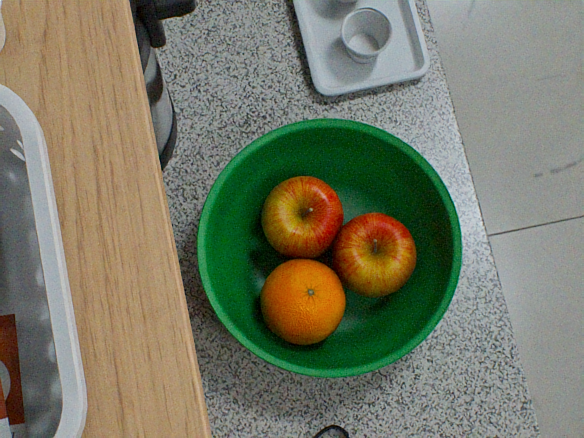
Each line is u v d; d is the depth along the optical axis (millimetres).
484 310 951
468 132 1937
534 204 1903
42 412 446
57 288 400
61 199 470
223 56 1011
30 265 461
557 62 1968
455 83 1960
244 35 1016
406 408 930
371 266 891
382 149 928
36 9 492
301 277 883
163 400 449
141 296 459
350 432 926
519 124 1940
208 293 881
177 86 1005
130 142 476
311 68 989
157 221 467
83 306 459
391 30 970
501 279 1871
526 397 932
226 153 988
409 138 990
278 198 906
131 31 490
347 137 930
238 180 927
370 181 959
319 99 1000
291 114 997
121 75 484
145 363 452
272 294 888
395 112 996
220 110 998
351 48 963
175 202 977
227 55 1012
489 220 1897
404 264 892
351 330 942
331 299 883
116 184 472
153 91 844
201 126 995
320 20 1017
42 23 491
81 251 464
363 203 972
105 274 462
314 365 885
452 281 882
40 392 448
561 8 1994
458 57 1972
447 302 877
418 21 999
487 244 965
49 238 404
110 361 453
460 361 940
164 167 981
